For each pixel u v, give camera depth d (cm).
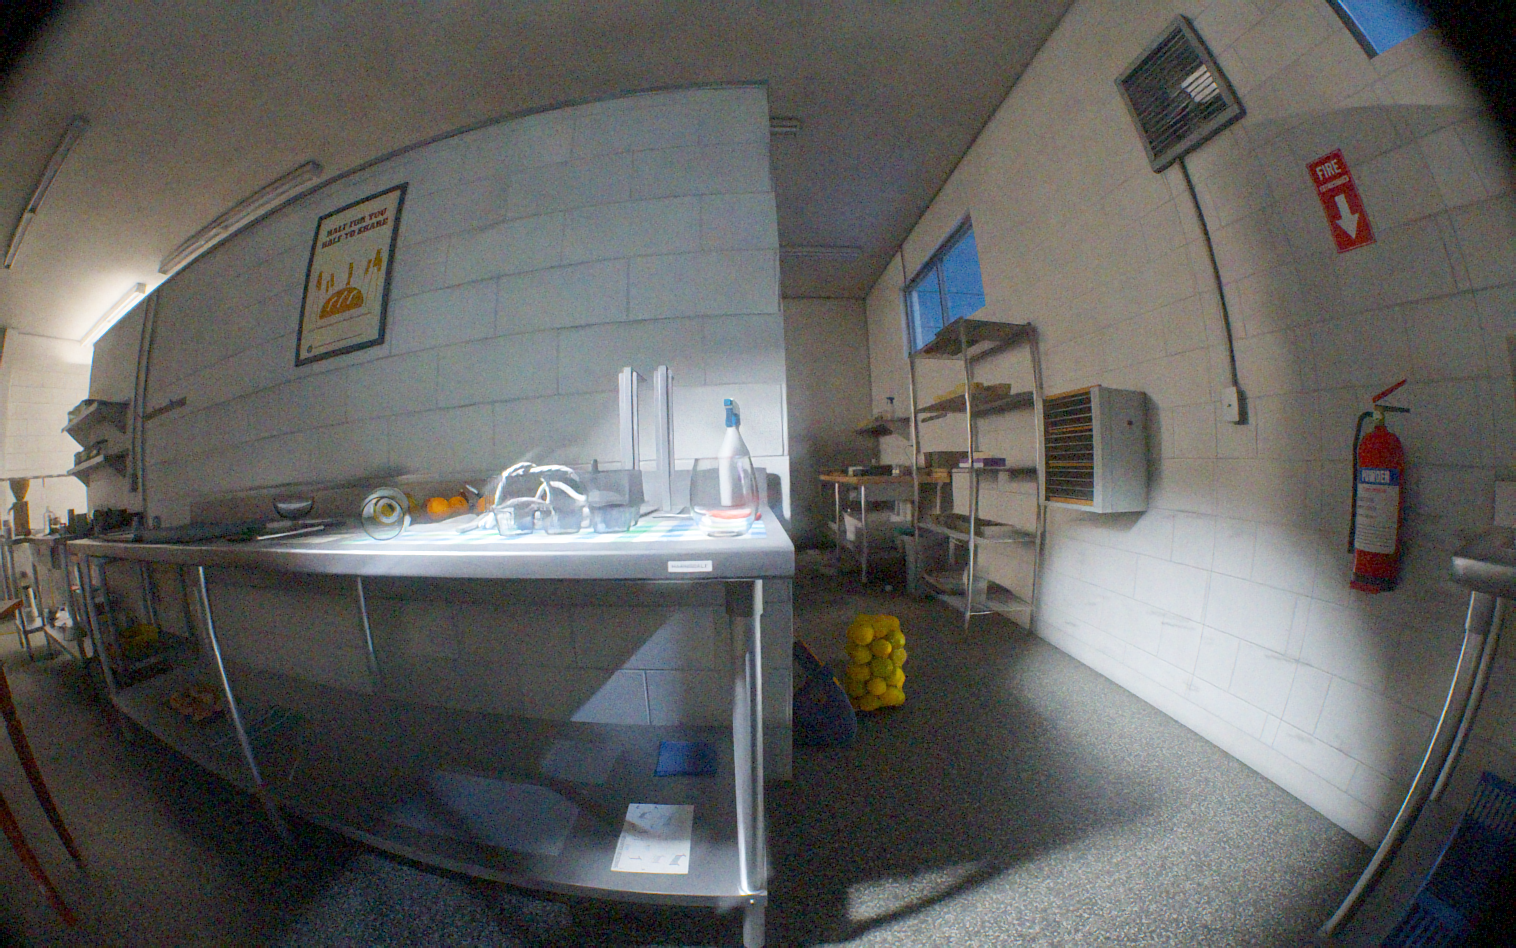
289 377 128.9
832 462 609.0
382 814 75.4
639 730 126.7
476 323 126.6
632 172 121.6
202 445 132.2
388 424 129.7
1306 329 68.1
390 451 130.5
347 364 128.2
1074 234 173.7
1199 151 84.3
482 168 121.6
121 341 128.3
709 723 135.6
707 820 87.7
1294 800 60.1
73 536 84.8
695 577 56.9
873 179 306.8
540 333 126.6
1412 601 36.7
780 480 129.0
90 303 159.0
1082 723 142.6
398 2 93.8
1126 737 125.8
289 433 130.7
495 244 124.2
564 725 127.6
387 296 125.4
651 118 119.5
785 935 75.2
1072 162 156.6
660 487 126.9
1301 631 75.9
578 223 123.4
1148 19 68.8
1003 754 135.0
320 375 128.7
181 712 83.4
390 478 131.2
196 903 38.2
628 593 132.5
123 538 65.4
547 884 66.8
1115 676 168.0
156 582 139.8
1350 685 53.5
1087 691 165.7
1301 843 45.3
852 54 174.1
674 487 126.8
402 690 137.7
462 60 148.8
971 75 175.4
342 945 51.2
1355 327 49.9
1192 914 47.7
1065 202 172.7
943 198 309.3
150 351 128.7
